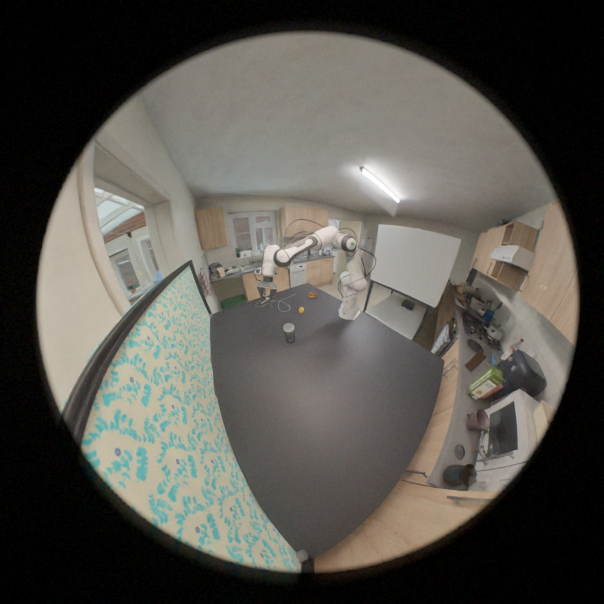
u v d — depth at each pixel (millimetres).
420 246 1087
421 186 973
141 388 112
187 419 197
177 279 525
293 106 252
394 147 499
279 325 991
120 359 88
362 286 825
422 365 590
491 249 651
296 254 599
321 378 611
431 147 317
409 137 330
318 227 2930
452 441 159
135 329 159
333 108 261
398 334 858
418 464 206
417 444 242
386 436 318
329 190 1951
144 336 188
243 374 609
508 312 408
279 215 2516
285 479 205
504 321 444
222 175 962
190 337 504
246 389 534
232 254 2307
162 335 279
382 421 380
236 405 452
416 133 267
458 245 719
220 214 1606
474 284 1479
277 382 587
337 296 3159
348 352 756
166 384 201
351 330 932
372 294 3266
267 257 651
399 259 1373
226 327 946
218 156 598
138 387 106
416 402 412
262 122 355
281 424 404
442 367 534
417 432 287
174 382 239
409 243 1188
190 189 988
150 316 238
